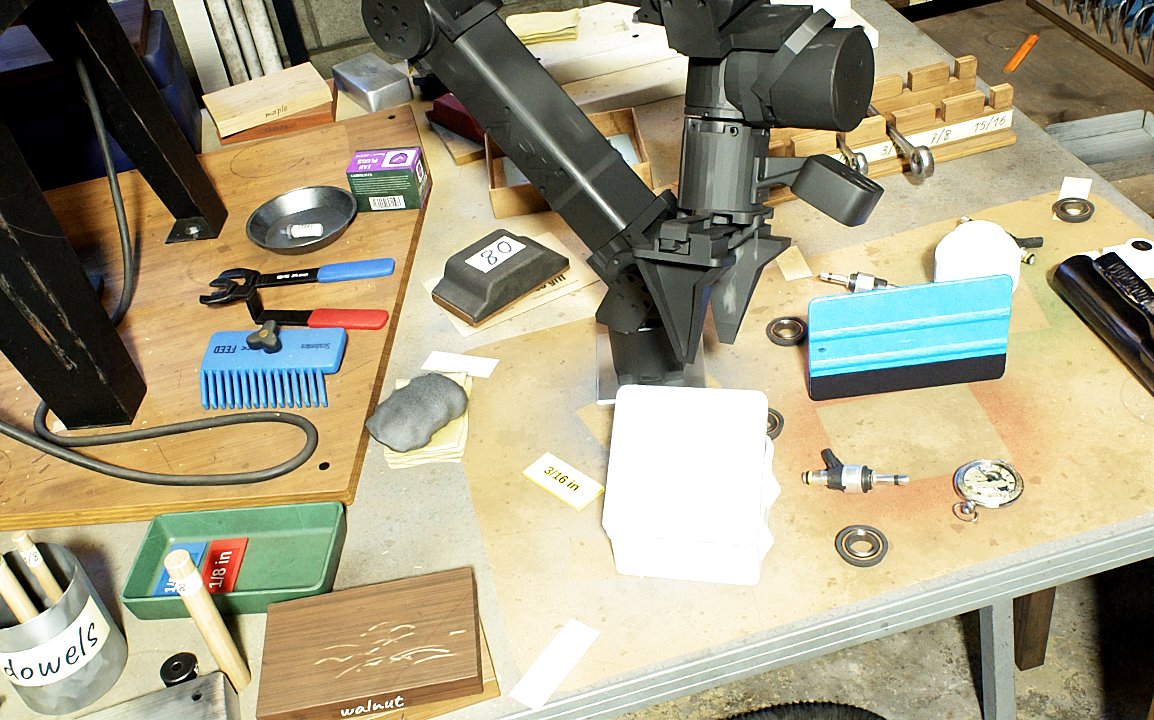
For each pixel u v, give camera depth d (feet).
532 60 2.931
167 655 2.737
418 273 3.824
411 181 3.943
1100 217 3.546
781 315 3.394
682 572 2.681
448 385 3.152
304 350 3.363
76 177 4.552
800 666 6.004
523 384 3.314
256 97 4.741
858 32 2.360
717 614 2.609
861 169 3.678
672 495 2.608
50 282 3.069
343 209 4.043
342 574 2.857
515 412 3.227
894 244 3.584
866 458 2.912
